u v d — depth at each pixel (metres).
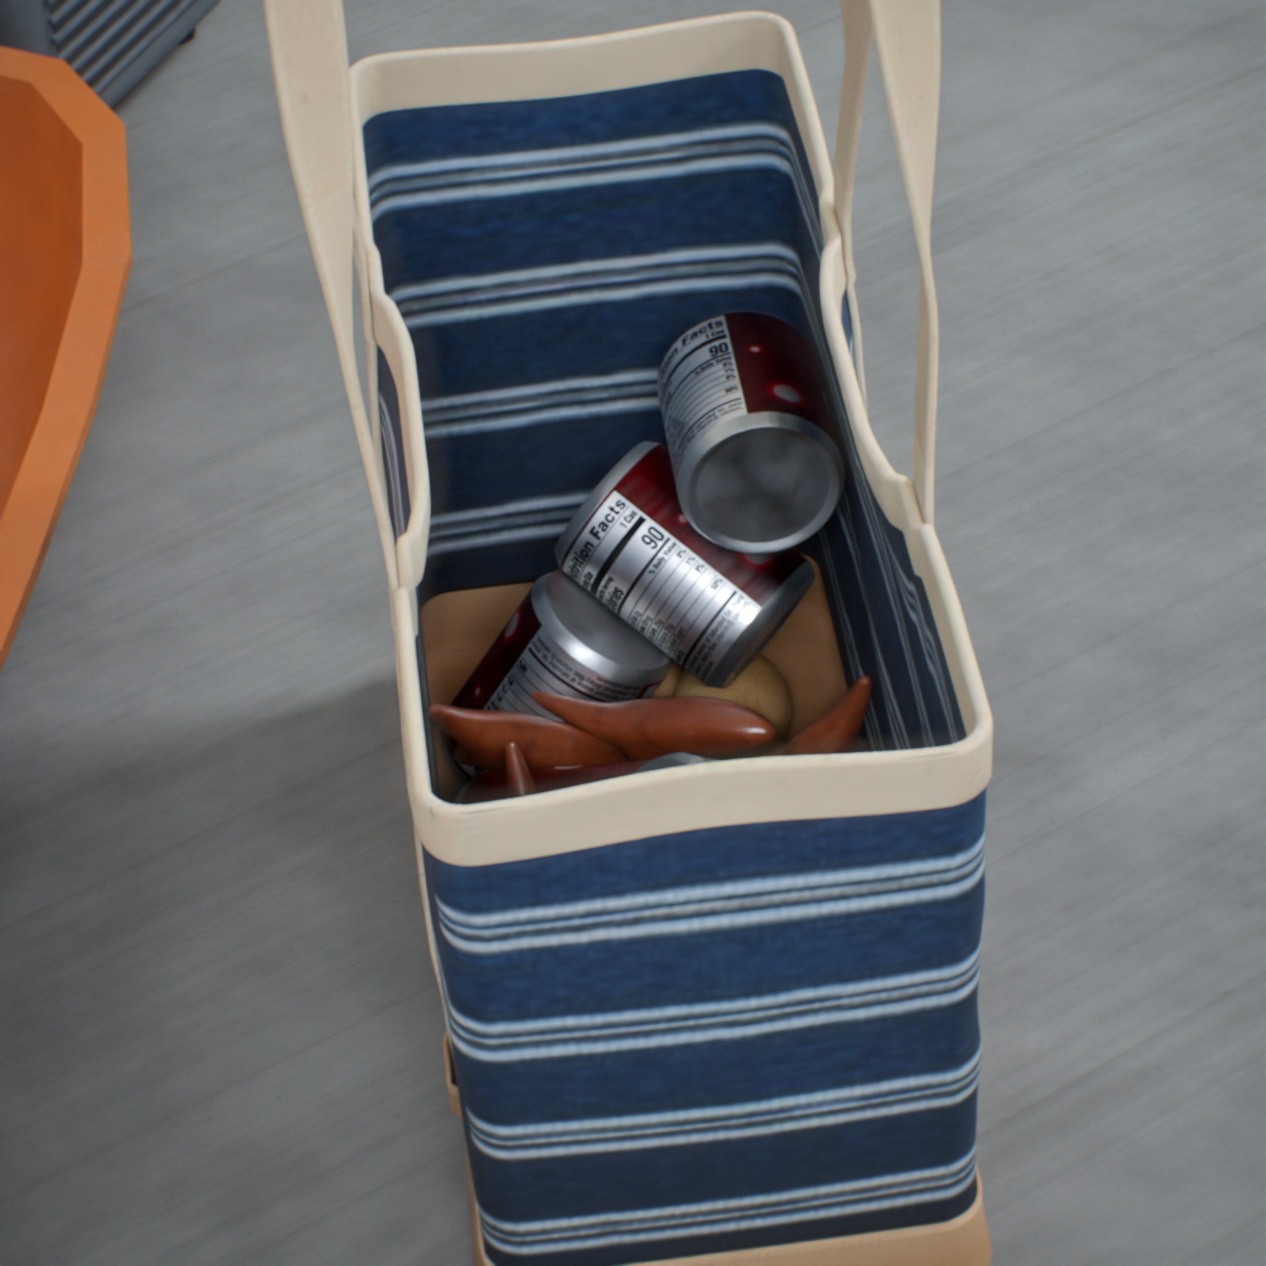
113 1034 1.512
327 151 1.200
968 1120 1.307
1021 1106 1.448
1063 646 1.658
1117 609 1.675
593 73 1.510
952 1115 1.297
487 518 1.634
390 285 1.559
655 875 1.187
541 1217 1.310
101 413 1.844
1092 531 1.719
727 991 1.228
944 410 1.798
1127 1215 1.401
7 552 1.559
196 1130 1.468
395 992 1.521
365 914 1.557
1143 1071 1.458
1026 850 1.559
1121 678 1.639
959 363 1.826
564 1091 1.258
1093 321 1.846
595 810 1.162
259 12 2.137
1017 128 1.987
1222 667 1.640
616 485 1.518
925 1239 1.344
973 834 1.193
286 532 1.760
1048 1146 1.431
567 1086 1.256
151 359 1.877
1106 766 1.595
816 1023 1.246
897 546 1.316
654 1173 1.298
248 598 1.724
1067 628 1.667
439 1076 1.483
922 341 1.245
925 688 1.337
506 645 1.546
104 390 1.859
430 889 1.258
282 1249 1.418
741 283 1.580
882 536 1.427
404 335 1.374
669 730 1.490
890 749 1.475
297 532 1.759
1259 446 1.760
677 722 1.488
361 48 2.097
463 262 1.562
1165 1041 1.469
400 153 1.529
